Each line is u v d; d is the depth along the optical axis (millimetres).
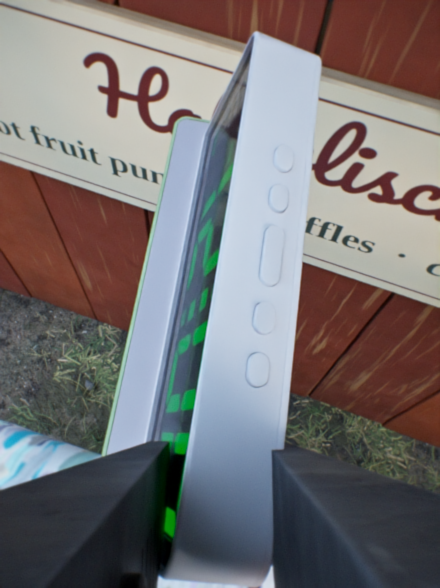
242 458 103
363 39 303
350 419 983
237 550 97
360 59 315
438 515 53
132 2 338
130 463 86
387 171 368
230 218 119
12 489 65
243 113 130
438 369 644
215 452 102
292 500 76
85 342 1023
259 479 103
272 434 107
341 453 950
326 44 314
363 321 603
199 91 365
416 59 302
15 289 982
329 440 954
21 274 896
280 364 112
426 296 487
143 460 90
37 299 1062
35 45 383
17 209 674
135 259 677
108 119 427
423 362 642
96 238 663
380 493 64
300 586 68
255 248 119
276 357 112
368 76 323
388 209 402
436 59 298
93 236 661
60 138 475
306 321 656
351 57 316
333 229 448
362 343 656
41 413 950
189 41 331
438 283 462
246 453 104
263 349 112
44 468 205
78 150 481
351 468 83
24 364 993
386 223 417
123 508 62
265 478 103
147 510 83
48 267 819
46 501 59
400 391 749
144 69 365
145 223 586
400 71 312
